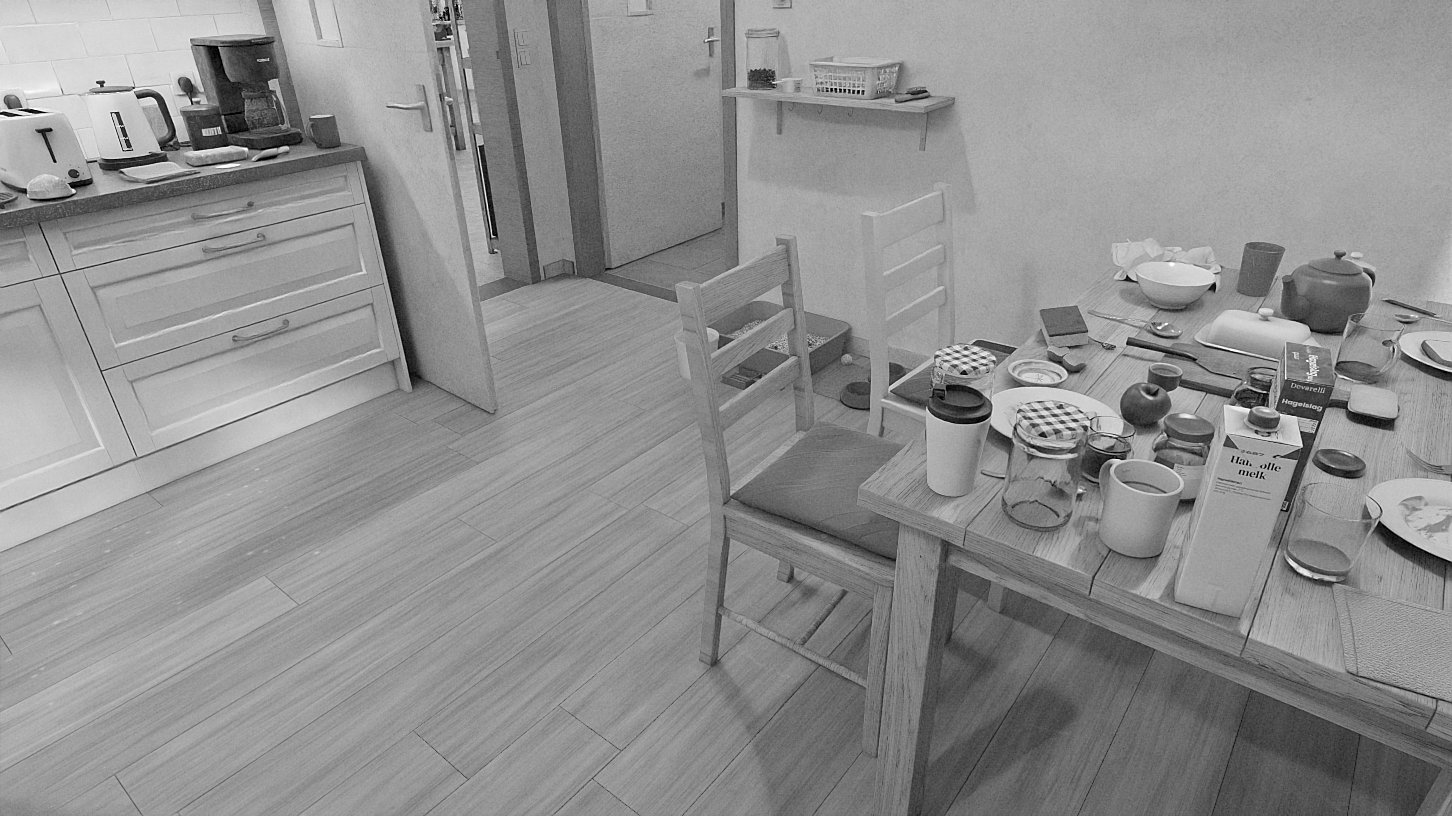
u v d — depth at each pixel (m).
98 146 2.444
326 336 2.810
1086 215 2.572
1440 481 1.094
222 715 1.780
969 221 2.821
